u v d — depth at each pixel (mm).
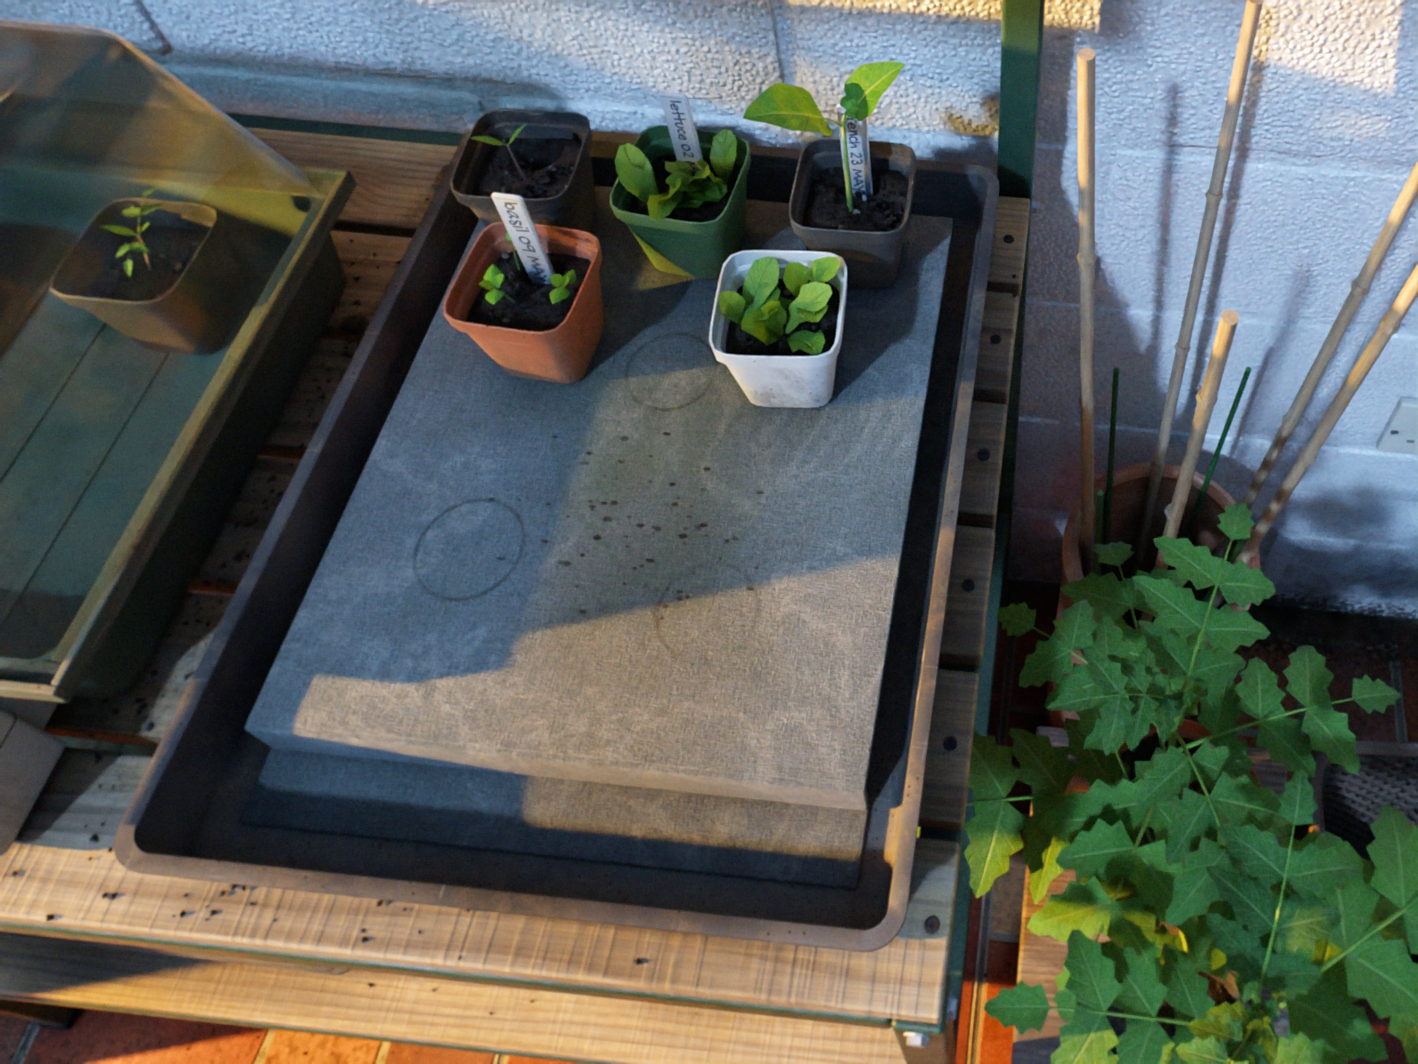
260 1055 1170
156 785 553
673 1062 932
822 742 585
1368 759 1169
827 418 693
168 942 576
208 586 673
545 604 622
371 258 797
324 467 660
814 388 672
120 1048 1171
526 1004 952
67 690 550
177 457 621
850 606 626
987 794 818
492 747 579
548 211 707
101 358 713
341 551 635
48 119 861
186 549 644
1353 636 1456
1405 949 679
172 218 705
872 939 525
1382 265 956
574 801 593
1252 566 1061
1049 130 871
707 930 525
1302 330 1033
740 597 627
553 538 643
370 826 584
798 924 527
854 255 712
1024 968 926
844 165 691
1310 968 622
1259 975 619
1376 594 1425
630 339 721
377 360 703
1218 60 805
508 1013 948
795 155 798
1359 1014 670
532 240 657
